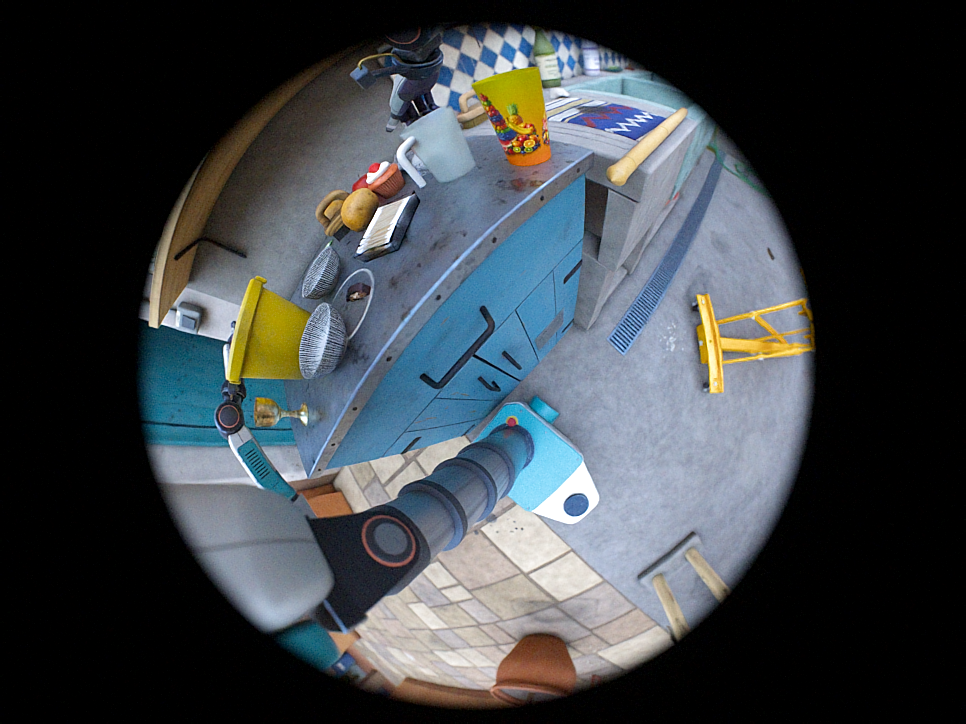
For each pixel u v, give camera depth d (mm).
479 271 236
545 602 646
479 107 256
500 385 688
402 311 209
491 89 84
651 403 712
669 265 725
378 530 126
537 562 749
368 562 95
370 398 263
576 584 625
